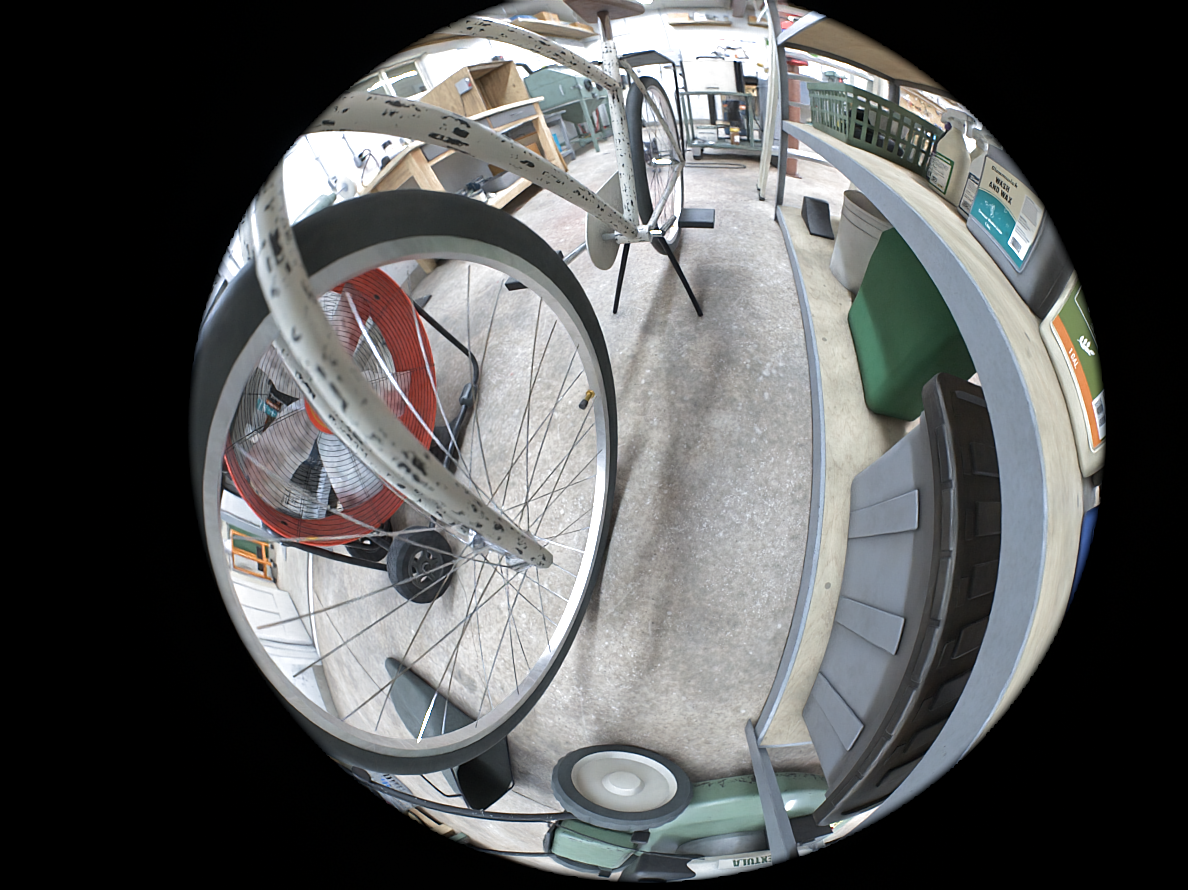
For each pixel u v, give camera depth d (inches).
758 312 29.06
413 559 19.59
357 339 17.46
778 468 22.36
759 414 24.48
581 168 69.67
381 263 3.78
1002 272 3.57
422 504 8.07
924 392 8.26
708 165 53.94
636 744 14.05
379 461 6.12
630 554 21.73
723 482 22.78
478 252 6.55
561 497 24.56
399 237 3.76
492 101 33.83
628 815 4.69
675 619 19.07
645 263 35.62
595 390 18.05
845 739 4.91
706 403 25.76
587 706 16.38
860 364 20.04
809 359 23.43
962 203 5.06
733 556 20.34
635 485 23.93
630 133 14.02
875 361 17.28
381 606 22.04
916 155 7.40
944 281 5.16
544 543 23.13
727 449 23.79
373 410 3.27
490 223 6.24
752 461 23.01
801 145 69.21
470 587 22.25
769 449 23.12
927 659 3.71
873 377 17.68
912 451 9.85
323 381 2.27
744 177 47.68
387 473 6.48
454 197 4.58
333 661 16.56
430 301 46.48
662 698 16.17
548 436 27.21
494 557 23.21
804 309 24.91
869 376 18.38
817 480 18.69
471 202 5.20
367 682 15.94
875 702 5.28
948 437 6.58
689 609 19.23
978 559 4.62
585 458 25.64
